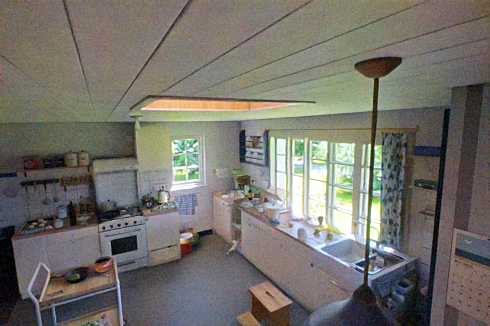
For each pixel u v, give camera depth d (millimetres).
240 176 4704
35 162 3393
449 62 564
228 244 4432
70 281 2126
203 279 3421
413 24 343
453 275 1005
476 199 927
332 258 2293
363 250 2555
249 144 4608
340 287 2244
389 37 392
